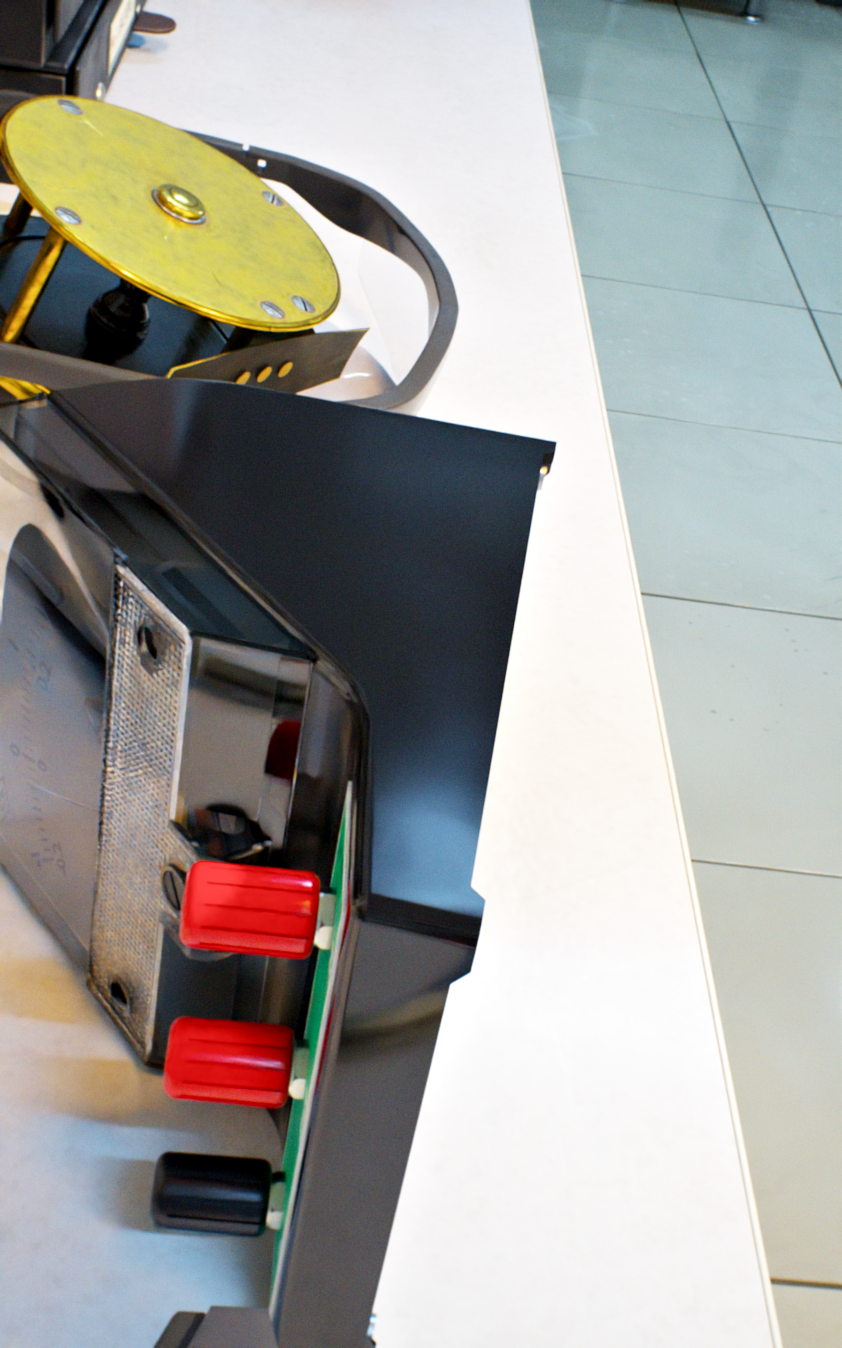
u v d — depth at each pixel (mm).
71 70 612
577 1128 317
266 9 847
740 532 2199
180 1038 248
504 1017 336
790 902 1642
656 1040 338
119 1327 270
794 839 1720
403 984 219
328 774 259
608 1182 309
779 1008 1525
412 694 249
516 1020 336
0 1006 318
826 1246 1327
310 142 708
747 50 4046
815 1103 1442
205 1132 303
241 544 274
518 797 391
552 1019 338
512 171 719
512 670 431
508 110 783
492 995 341
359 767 236
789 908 1634
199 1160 269
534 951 352
